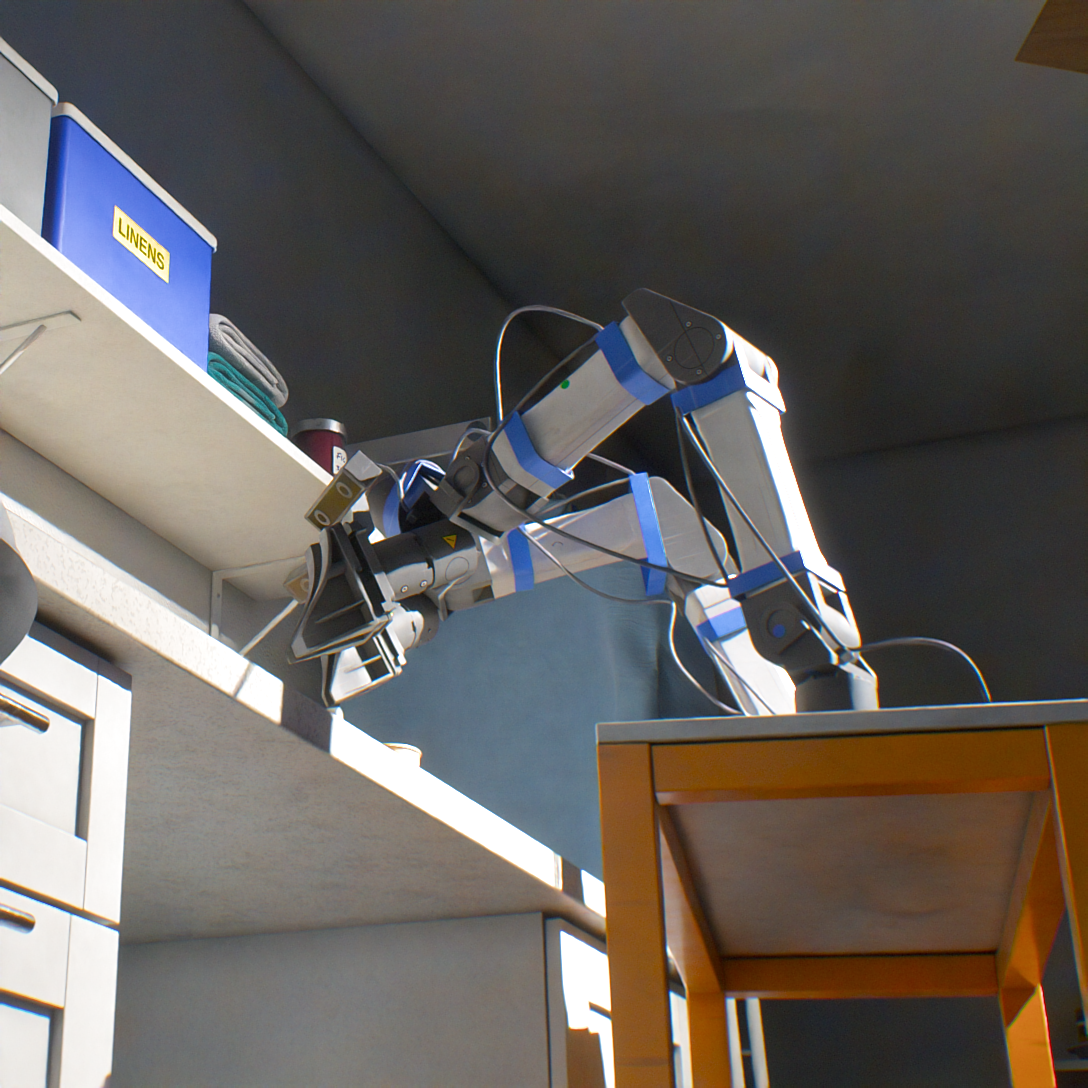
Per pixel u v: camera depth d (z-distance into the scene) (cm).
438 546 191.0
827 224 390.0
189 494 262.5
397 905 213.5
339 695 205.2
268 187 329.2
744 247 398.7
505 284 415.1
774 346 434.2
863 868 178.0
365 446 312.4
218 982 228.6
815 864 177.4
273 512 266.7
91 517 261.3
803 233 393.2
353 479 188.5
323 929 225.0
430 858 195.4
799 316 422.2
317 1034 220.2
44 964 131.4
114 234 227.5
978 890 183.4
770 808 162.2
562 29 339.0
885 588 463.8
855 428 467.7
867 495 475.1
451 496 189.7
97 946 137.0
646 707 275.3
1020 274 403.8
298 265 333.3
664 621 283.9
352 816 182.9
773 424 175.3
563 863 207.8
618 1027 139.6
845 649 159.8
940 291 410.9
